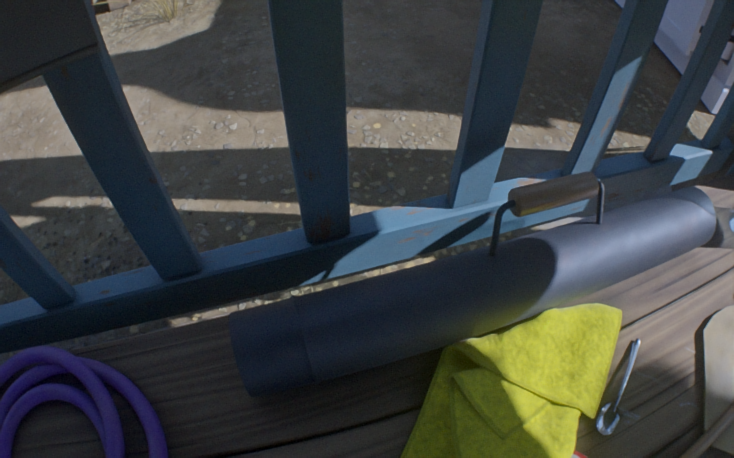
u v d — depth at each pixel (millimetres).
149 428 331
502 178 811
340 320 341
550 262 369
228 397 372
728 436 317
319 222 453
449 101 935
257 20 1156
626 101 431
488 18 312
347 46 1060
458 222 516
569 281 371
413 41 1076
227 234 742
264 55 1045
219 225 753
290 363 332
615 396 364
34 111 982
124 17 1251
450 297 353
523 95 957
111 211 773
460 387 358
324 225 460
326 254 490
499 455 317
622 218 397
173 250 420
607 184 552
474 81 368
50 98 1009
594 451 336
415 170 820
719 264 443
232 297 505
